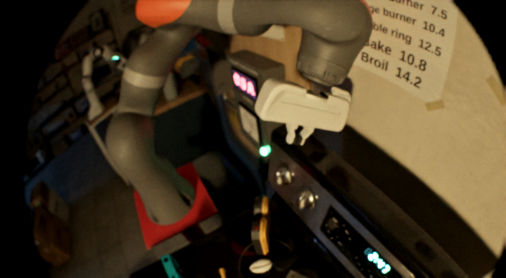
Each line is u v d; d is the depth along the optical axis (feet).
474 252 1.187
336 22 0.870
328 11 0.846
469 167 1.106
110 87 11.068
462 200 1.243
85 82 4.579
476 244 1.160
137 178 2.009
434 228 1.615
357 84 1.779
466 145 1.077
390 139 1.749
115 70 9.668
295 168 1.688
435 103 1.187
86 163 8.567
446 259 0.905
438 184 1.440
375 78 1.574
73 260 4.990
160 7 1.047
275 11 0.957
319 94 1.345
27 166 8.129
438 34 0.881
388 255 1.122
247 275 1.844
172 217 2.571
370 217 1.203
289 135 1.487
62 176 8.113
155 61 1.485
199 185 3.030
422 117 1.352
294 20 0.945
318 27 0.918
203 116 6.067
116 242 5.656
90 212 6.481
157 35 1.483
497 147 0.825
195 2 1.057
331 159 1.520
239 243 2.073
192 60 5.387
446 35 0.833
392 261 1.101
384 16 1.153
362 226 1.260
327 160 1.520
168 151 6.038
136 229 6.010
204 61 3.607
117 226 6.078
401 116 1.532
